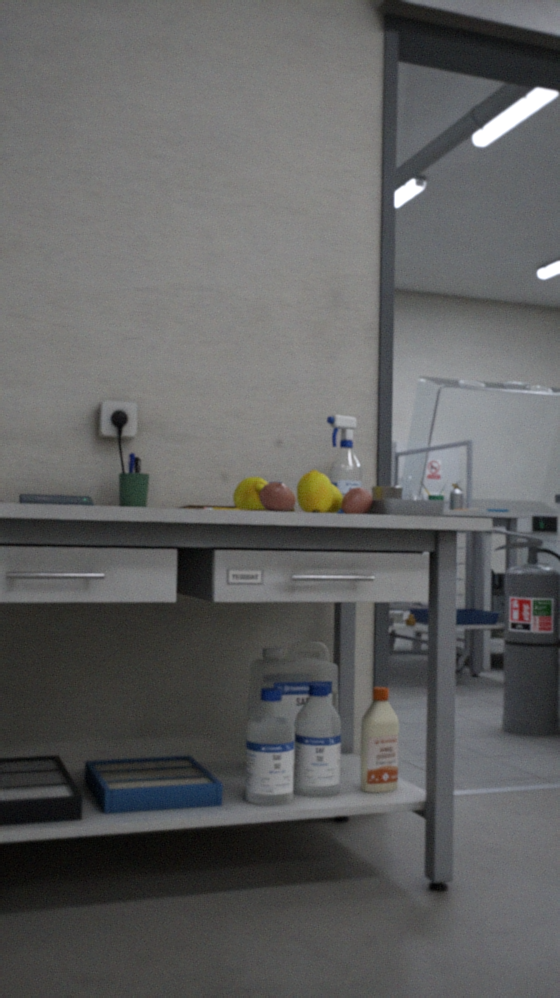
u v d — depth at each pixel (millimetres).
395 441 8279
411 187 6256
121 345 2437
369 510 2070
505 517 4946
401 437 8992
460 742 3497
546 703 3668
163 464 2460
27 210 2374
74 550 1774
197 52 2532
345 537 1962
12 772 2033
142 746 2415
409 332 9062
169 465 2465
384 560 1976
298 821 2469
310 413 2596
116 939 1721
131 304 2449
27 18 2393
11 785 1951
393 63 2710
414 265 8245
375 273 2675
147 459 2447
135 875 2049
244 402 2537
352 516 1902
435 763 1997
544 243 7570
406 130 5552
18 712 2322
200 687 2469
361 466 2639
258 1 2594
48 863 2112
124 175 2456
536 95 4959
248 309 2551
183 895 1940
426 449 5904
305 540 1933
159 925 1787
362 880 2048
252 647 2518
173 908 1871
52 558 1761
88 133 2431
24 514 1699
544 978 1602
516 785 2888
